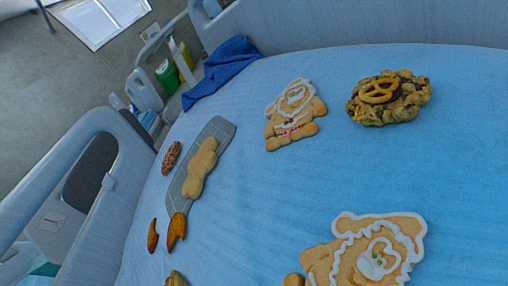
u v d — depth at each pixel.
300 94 0.243
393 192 0.189
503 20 0.315
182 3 1.140
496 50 0.302
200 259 0.143
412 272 0.158
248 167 0.201
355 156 0.207
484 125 0.227
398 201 0.185
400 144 0.214
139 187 0.181
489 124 0.228
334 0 0.297
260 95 0.266
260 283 0.144
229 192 0.185
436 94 0.250
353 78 0.268
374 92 0.211
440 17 0.325
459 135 0.219
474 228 0.176
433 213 0.180
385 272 0.148
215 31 0.293
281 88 0.270
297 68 0.295
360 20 0.334
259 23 0.313
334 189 0.190
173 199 0.171
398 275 0.149
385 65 0.281
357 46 0.317
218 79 0.287
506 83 0.261
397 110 0.210
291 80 0.278
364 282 0.146
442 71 0.271
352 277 0.148
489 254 0.166
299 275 0.146
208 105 0.274
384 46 0.311
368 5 0.310
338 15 0.324
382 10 0.318
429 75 0.267
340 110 0.238
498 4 0.294
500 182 0.196
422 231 0.164
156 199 0.170
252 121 0.238
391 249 0.157
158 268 0.118
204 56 1.161
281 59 0.318
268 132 0.216
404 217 0.171
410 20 0.333
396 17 0.329
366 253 0.154
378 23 0.340
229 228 0.165
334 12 0.318
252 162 0.204
